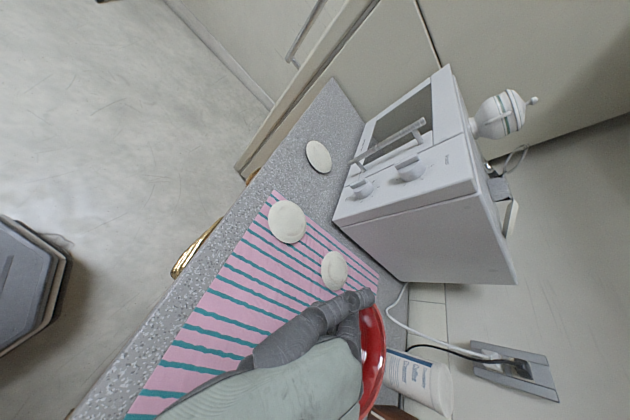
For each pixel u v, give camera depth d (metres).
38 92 0.744
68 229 0.721
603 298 0.357
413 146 0.350
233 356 0.240
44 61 0.772
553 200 0.499
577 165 0.507
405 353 0.424
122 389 0.174
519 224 0.521
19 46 0.736
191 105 1.134
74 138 0.782
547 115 0.508
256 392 0.079
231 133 1.274
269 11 1.044
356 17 0.475
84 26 0.880
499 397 0.375
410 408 0.451
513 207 0.341
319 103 0.500
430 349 0.490
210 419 0.068
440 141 0.304
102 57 0.900
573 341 0.353
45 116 0.743
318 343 0.109
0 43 0.707
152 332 0.196
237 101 1.362
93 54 0.881
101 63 0.893
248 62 1.296
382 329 0.351
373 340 0.358
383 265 0.507
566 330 0.366
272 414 0.076
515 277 0.361
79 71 0.836
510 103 0.368
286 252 0.328
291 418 0.079
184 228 0.975
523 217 0.524
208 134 1.166
